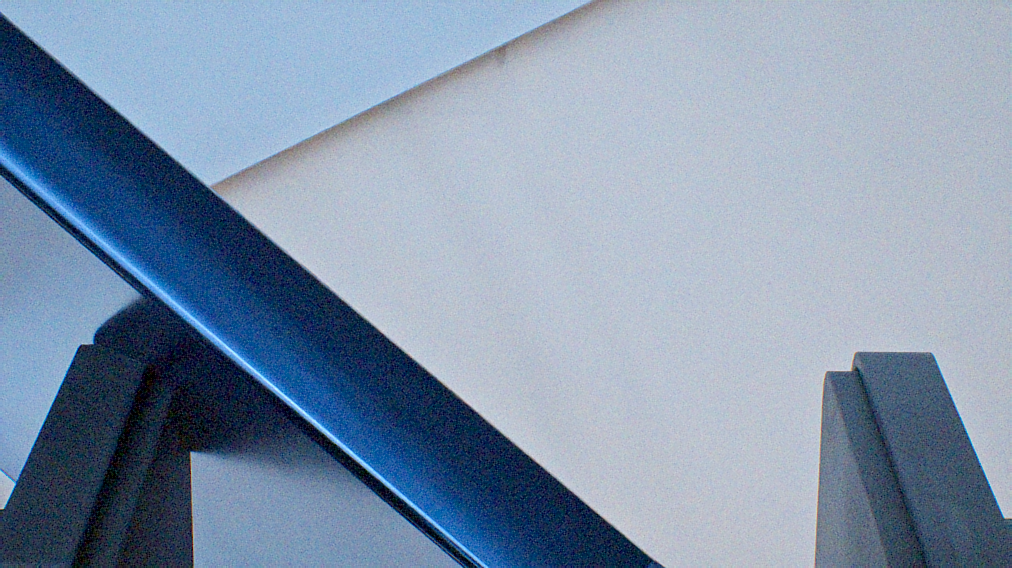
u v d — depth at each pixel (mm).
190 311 169
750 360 374
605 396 374
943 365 374
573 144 373
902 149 373
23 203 174
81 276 177
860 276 374
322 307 170
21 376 208
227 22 369
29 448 224
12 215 178
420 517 166
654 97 373
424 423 168
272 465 179
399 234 373
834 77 373
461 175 373
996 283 374
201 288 170
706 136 373
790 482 374
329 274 373
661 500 374
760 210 373
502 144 373
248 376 169
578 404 374
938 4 373
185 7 369
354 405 168
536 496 167
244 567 204
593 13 373
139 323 176
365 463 167
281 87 369
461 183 373
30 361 202
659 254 373
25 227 177
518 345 374
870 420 176
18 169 172
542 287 373
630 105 373
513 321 373
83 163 172
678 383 374
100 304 179
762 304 374
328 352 169
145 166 173
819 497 190
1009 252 374
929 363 183
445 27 369
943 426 172
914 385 179
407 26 369
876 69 373
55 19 369
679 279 373
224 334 169
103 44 369
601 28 373
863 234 374
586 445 374
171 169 173
